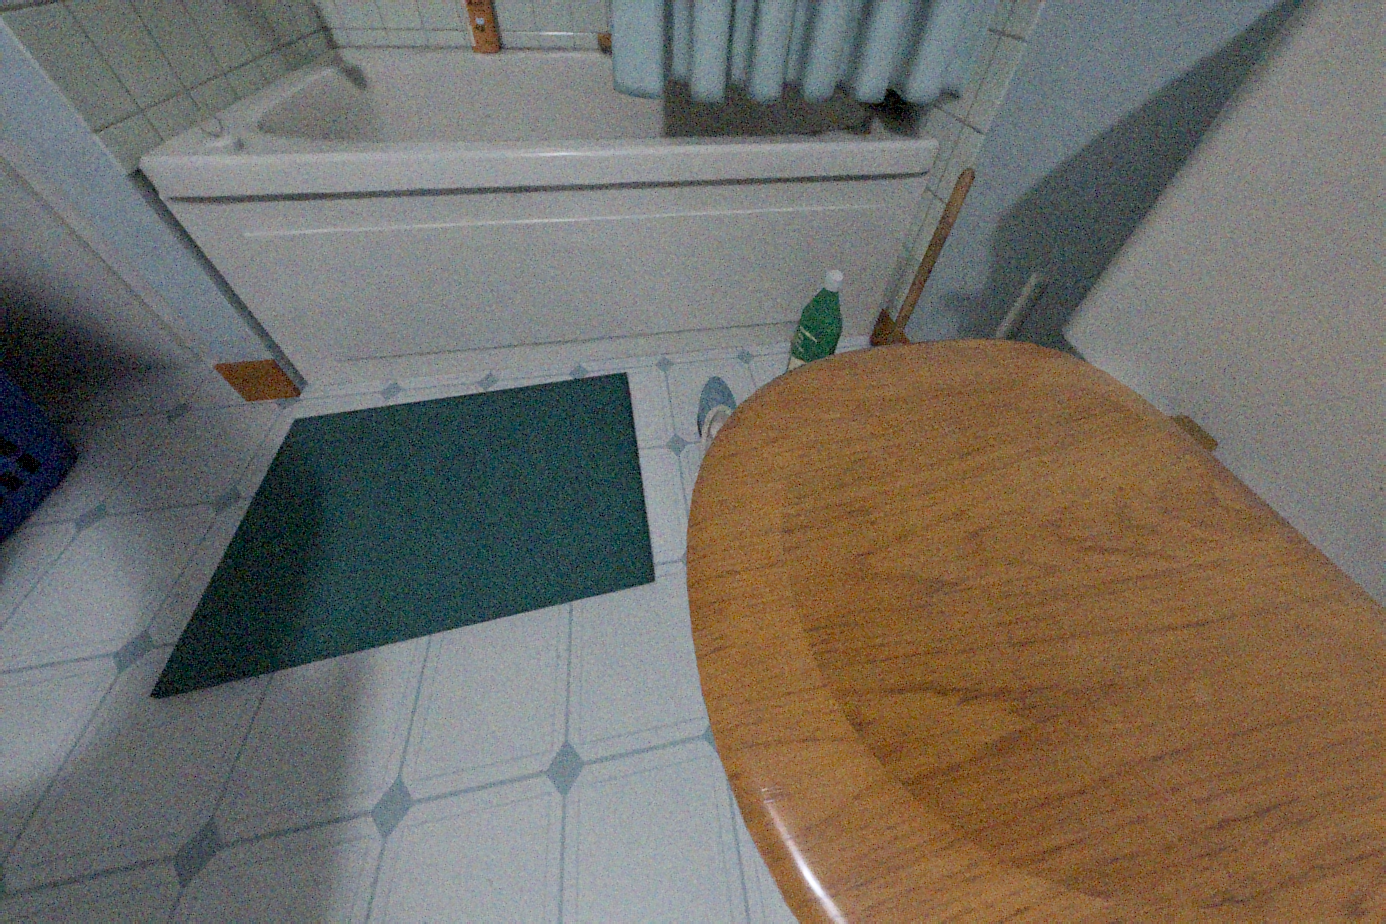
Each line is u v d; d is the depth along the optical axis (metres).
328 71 0.935
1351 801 0.170
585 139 0.713
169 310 0.850
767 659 0.195
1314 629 0.212
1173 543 0.240
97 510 0.707
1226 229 0.304
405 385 0.914
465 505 0.728
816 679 0.190
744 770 0.173
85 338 0.843
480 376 0.939
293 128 0.810
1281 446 0.287
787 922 0.447
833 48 0.638
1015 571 0.226
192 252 0.684
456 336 0.872
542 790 0.506
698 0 0.589
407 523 0.703
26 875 0.447
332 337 0.825
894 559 0.227
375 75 1.016
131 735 0.523
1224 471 0.275
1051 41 0.590
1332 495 0.267
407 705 0.553
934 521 0.243
